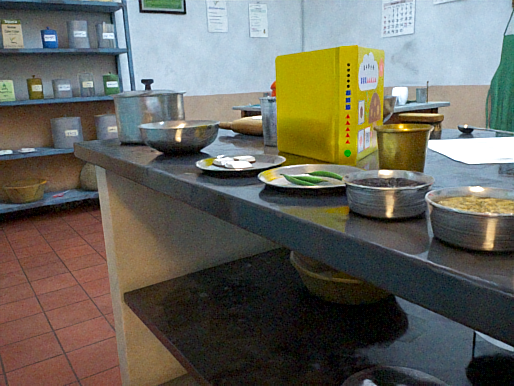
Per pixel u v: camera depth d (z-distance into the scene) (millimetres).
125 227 1247
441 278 343
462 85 3420
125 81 3842
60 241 2965
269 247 1539
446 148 865
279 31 4596
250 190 609
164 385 1387
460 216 362
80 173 3770
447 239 380
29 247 2880
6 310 2063
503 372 869
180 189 713
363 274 409
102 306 2057
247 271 1376
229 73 4366
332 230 437
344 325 1056
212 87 4293
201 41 4154
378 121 886
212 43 4217
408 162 630
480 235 358
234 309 1151
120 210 1231
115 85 3530
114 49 3431
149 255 1301
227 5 4235
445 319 1065
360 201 464
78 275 2411
